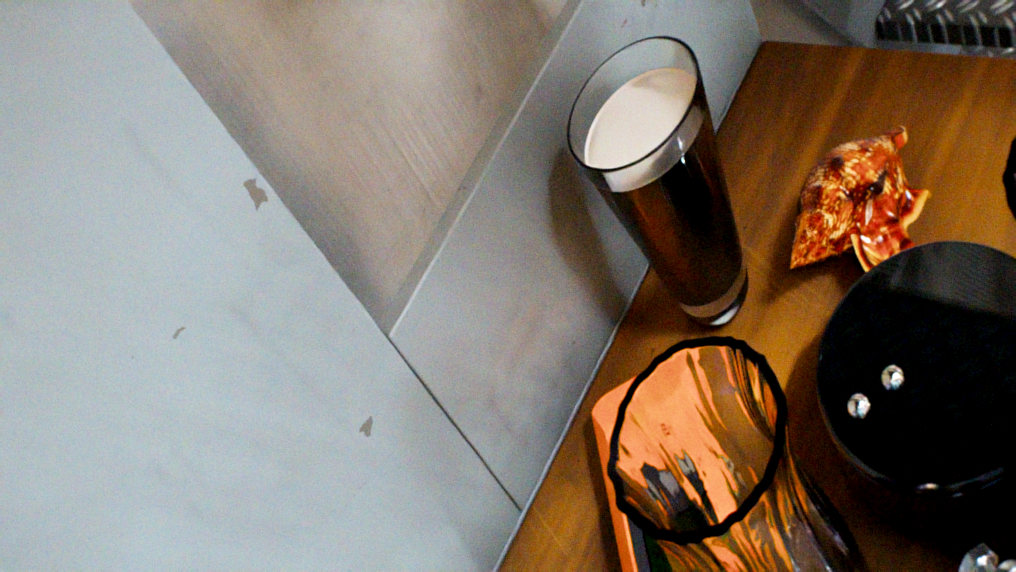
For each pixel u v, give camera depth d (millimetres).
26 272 387
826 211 560
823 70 679
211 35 706
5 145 375
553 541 599
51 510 409
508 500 611
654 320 646
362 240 830
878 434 469
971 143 582
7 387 389
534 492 628
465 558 592
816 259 565
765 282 613
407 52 832
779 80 698
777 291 604
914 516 464
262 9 731
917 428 460
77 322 405
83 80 391
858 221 557
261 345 468
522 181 576
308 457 498
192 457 452
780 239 624
